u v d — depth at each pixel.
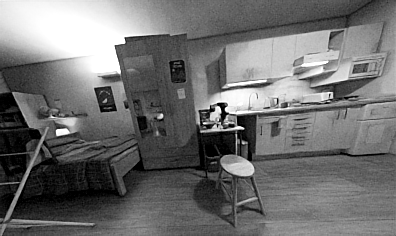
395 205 0.627
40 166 0.865
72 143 1.520
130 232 0.633
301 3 1.088
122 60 0.995
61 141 1.387
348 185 0.799
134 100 1.077
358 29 1.107
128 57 0.987
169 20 1.122
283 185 0.864
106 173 0.848
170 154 1.211
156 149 1.204
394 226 0.531
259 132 1.146
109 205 0.849
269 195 0.785
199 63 1.525
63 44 1.301
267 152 1.198
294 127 1.117
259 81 1.332
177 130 1.138
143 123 1.131
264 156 1.280
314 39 1.144
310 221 0.591
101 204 0.868
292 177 0.943
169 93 1.049
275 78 1.298
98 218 0.746
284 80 1.523
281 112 1.086
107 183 0.863
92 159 0.877
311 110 1.069
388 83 1.101
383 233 0.510
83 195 0.997
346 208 0.639
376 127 1.052
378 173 0.884
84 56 1.568
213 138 1.791
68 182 0.866
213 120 1.559
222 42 1.451
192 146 1.176
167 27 1.211
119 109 1.739
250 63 1.225
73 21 1.021
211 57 1.500
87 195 0.992
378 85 1.161
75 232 0.667
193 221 0.658
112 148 1.151
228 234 0.572
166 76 1.012
